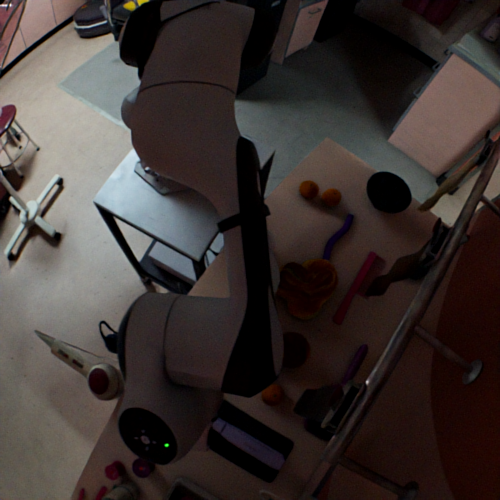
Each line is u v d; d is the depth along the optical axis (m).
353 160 1.030
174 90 0.245
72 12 1.430
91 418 1.348
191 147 0.272
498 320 0.569
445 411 0.545
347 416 0.460
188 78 0.245
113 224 0.953
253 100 1.937
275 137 1.928
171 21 0.232
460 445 0.452
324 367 0.886
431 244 0.564
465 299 0.745
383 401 0.797
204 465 0.749
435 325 0.808
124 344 0.320
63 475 1.217
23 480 1.102
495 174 2.435
